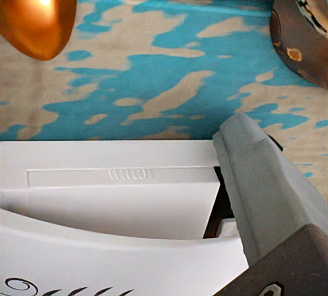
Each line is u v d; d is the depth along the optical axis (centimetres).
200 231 18.5
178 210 17.7
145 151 17.8
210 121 18.4
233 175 14.0
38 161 16.6
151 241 15.1
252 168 13.3
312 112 19.1
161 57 16.5
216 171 17.7
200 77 17.2
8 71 15.7
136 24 15.6
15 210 16.2
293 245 8.3
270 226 11.3
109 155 17.3
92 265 15.1
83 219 17.0
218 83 17.5
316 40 15.0
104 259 15.0
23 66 15.7
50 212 16.5
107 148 17.6
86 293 15.8
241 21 16.3
